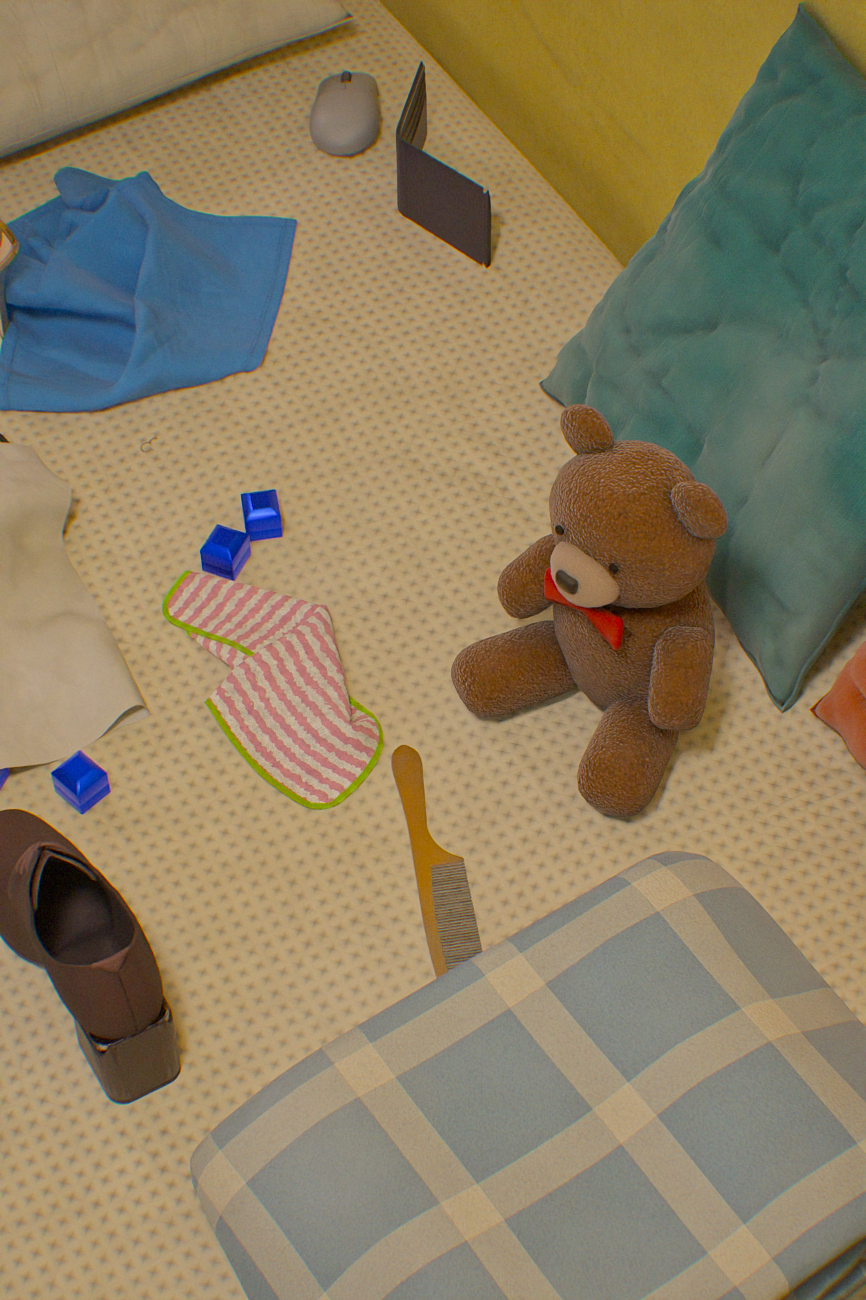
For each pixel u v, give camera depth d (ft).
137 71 6.511
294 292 6.324
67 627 5.536
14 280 6.100
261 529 5.728
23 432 5.997
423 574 5.690
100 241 6.212
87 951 4.879
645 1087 4.478
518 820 5.238
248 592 5.613
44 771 5.322
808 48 5.415
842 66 5.365
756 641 5.431
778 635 5.373
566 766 5.331
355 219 6.513
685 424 5.528
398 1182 4.371
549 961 4.658
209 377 6.072
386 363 6.149
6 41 6.362
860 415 5.100
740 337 5.413
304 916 5.080
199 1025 4.909
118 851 5.185
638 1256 4.290
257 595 5.611
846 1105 4.424
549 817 5.243
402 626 5.588
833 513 5.197
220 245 6.436
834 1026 4.634
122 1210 4.640
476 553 5.732
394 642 5.557
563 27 6.693
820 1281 4.337
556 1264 4.283
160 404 6.057
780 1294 4.222
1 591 5.546
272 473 5.901
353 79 6.736
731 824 5.229
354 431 5.992
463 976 4.652
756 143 5.422
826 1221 4.262
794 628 5.331
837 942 5.034
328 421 6.015
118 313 6.111
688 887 4.741
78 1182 4.677
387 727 5.400
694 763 5.335
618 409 5.668
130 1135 4.746
